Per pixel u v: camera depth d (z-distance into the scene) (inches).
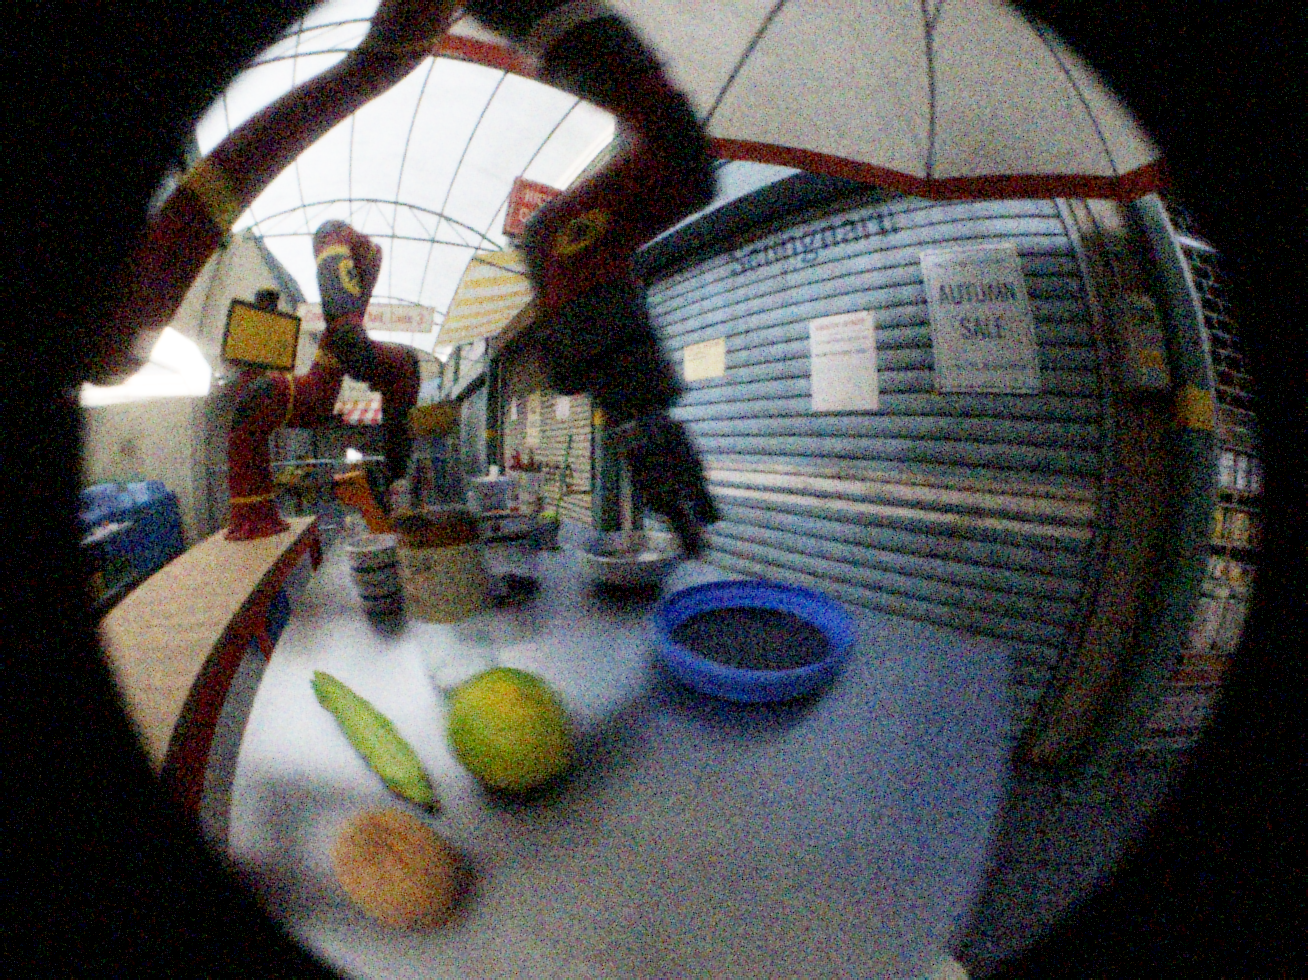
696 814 5.01
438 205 136.94
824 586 57.14
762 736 7.26
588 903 2.83
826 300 52.89
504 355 173.17
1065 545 27.47
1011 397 33.05
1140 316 11.88
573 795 5.33
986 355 34.84
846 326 50.74
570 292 9.54
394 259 183.77
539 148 102.84
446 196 129.42
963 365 37.73
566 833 4.32
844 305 50.45
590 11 3.36
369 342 17.68
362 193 103.38
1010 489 34.22
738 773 6.10
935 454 42.51
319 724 4.77
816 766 6.00
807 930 2.07
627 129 7.21
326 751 4.10
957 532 40.40
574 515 124.00
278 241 89.68
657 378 9.92
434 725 6.51
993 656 8.42
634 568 15.66
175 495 51.67
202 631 4.52
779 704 8.48
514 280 103.93
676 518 9.38
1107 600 20.16
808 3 9.05
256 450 16.75
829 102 21.52
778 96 22.36
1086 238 16.21
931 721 6.51
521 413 162.87
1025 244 25.67
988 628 35.72
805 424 58.51
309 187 72.40
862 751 6.17
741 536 70.47
